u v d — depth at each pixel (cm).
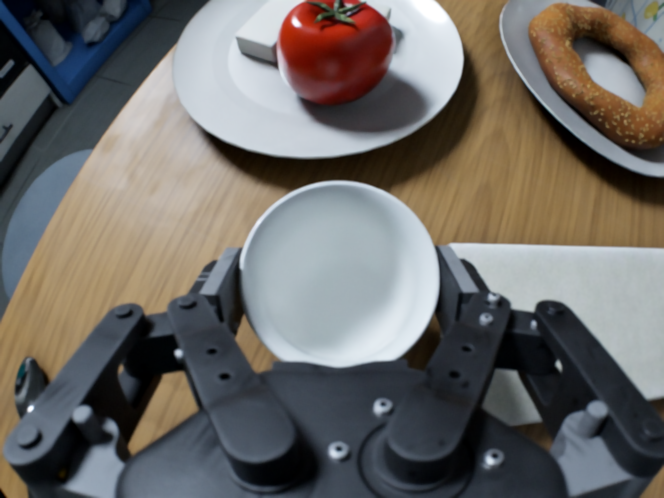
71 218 20.4
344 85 19.3
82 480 5.6
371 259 18.0
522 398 16.0
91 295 18.8
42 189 52.8
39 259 19.5
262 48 22.5
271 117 21.6
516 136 22.7
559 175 21.8
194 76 22.2
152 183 21.2
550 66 22.1
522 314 10.8
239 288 13.1
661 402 16.8
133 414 8.8
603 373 7.4
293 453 5.6
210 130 20.4
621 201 21.3
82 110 114.1
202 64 22.8
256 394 6.5
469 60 24.9
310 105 22.3
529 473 5.5
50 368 17.2
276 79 23.0
